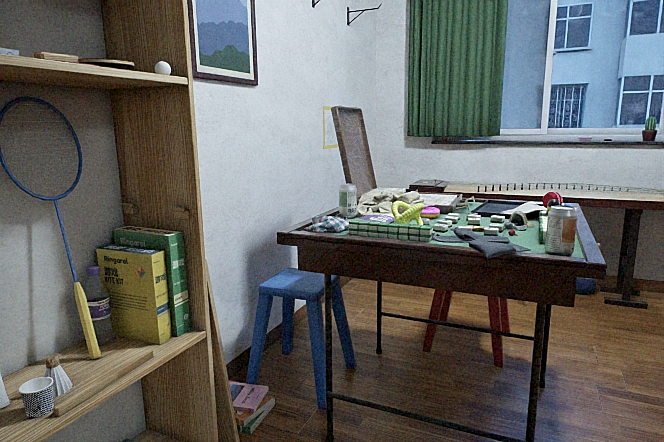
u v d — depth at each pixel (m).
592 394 1.841
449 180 3.354
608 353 2.165
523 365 2.069
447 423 1.357
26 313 1.139
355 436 1.611
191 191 1.256
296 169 2.405
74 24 1.200
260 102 2.054
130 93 1.283
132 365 1.119
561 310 2.669
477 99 3.064
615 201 2.615
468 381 1.946
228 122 1.854
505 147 3.151
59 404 0.953
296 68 2.328
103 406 1.371
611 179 2.921
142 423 1.518
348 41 2.912
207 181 1.762
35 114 1.124
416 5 3.125
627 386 1.893
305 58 2.408
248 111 1.975
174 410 1.458
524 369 2.035
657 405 1.764
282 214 2.305
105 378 1.050
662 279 2.906
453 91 3.107
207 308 1.328
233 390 1.778
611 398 1.812
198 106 1.685
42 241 1.163
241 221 1.986
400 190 1.793
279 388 1.913
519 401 1.801
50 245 1.184
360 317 2.610
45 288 1.180
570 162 3.001
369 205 1.742
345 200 1.608
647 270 2.932
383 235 1.341
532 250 1.191
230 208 1.907
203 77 1.673
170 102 1.229
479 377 1.976
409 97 3.285
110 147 1.328
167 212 1.309
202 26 1.662
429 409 1.758
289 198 2.359
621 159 2.877
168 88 1.222
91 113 1.264
